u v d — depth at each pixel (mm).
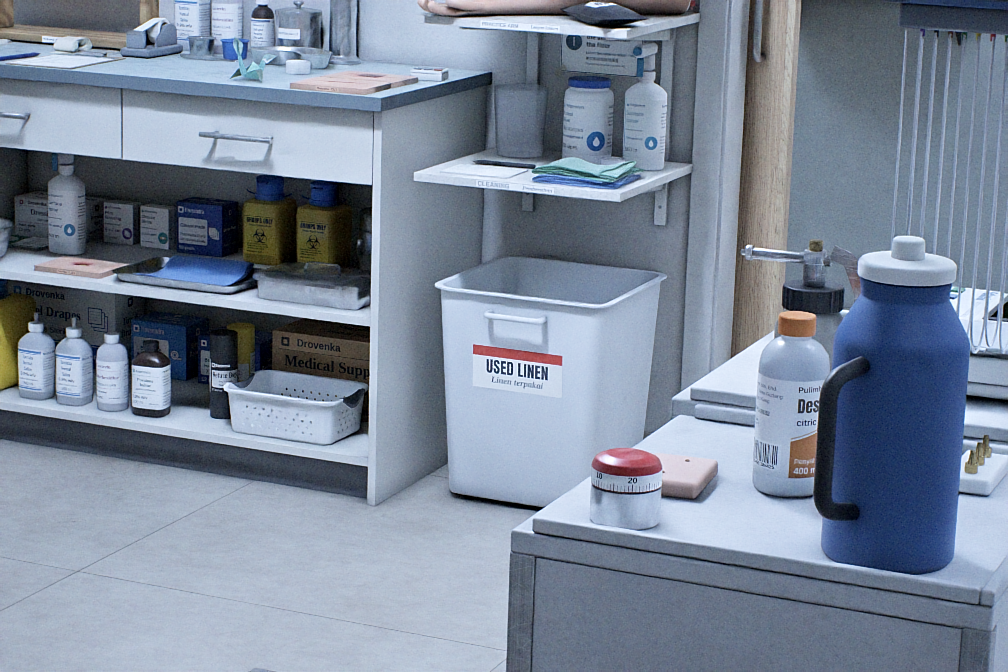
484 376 4805
